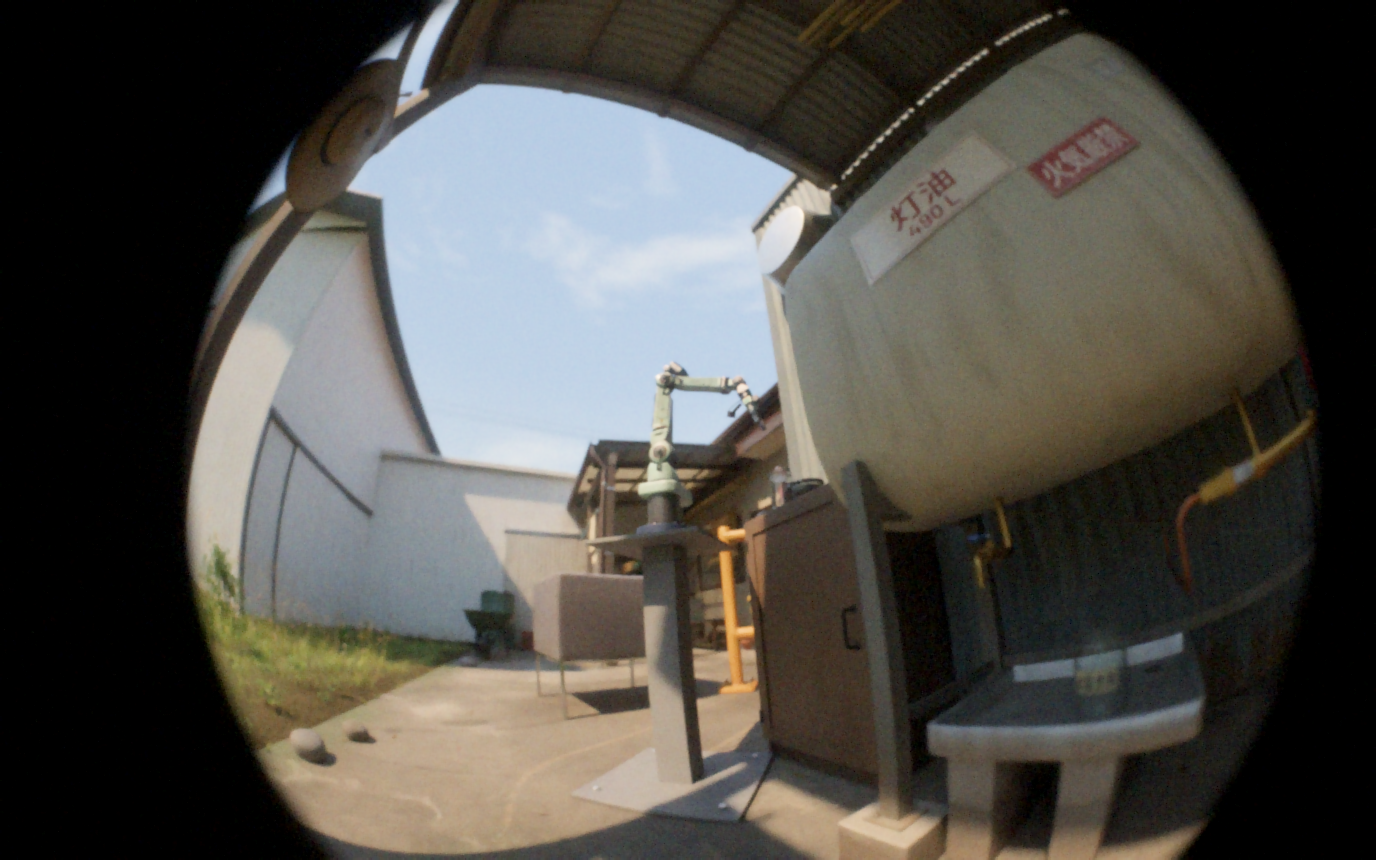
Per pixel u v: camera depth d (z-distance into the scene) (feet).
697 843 1.696
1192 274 0.577
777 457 16.720
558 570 19.469
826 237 2.519
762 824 1.935
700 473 19.949
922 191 1.638
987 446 1.564
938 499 1.956
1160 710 0.590
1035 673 1.859
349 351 9.522
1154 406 0.980
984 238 1.353
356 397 11.137
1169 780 0.633
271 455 5.004
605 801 2.162
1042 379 1.263
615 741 3.825
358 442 12.026
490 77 2.122
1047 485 1.806
